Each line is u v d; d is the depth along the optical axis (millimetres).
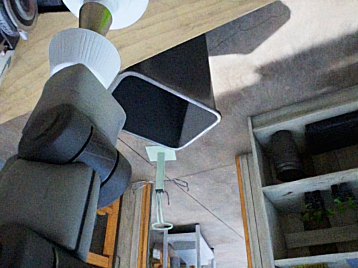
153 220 3423
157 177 2076
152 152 2196
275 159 1695
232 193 2797
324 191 1563
